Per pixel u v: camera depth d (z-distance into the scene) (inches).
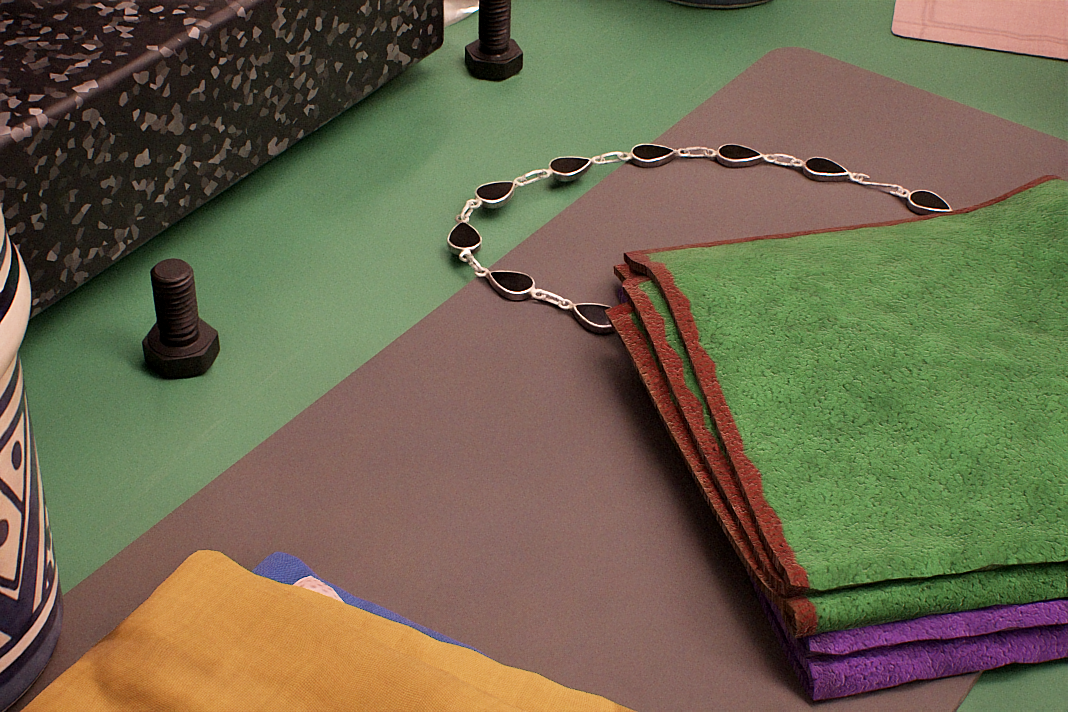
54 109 15.38
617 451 15.32
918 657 13.28
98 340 16.46
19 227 15.49
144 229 16.98
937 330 15.60
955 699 13.25
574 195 18.71
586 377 16.11
